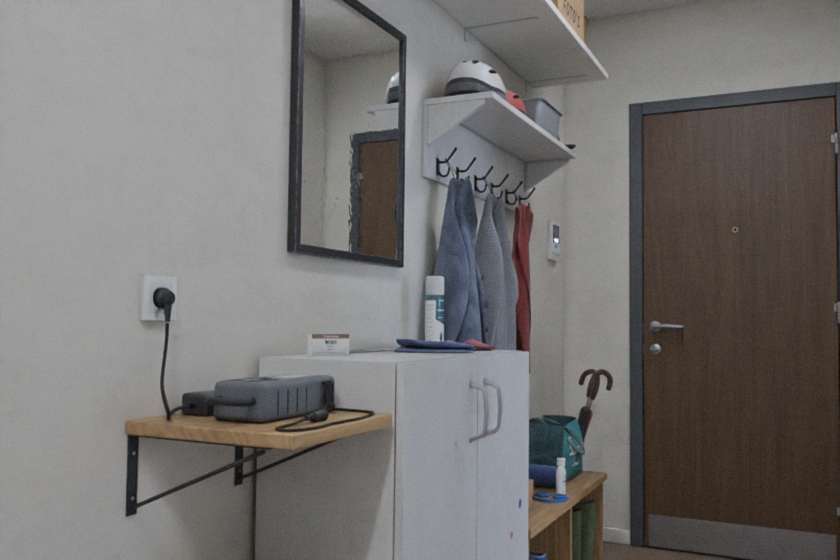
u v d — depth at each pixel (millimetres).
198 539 1580
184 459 1547
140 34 1457
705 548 3651
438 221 2640
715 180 3716
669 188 3805
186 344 1556
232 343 1681
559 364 3925
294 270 1889
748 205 3648
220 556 1638
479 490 1935
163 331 1500
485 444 1975
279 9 1847
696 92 3789
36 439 1249
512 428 2159
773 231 3597
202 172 1603
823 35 3564
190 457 1562
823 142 3527
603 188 3960
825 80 3551
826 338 3482
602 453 3894
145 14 1469
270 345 1800
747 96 3676
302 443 1279
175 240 1532
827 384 3471
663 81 3859
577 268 3996
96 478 1354
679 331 3752
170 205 1521
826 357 3478
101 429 1365
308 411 1509
